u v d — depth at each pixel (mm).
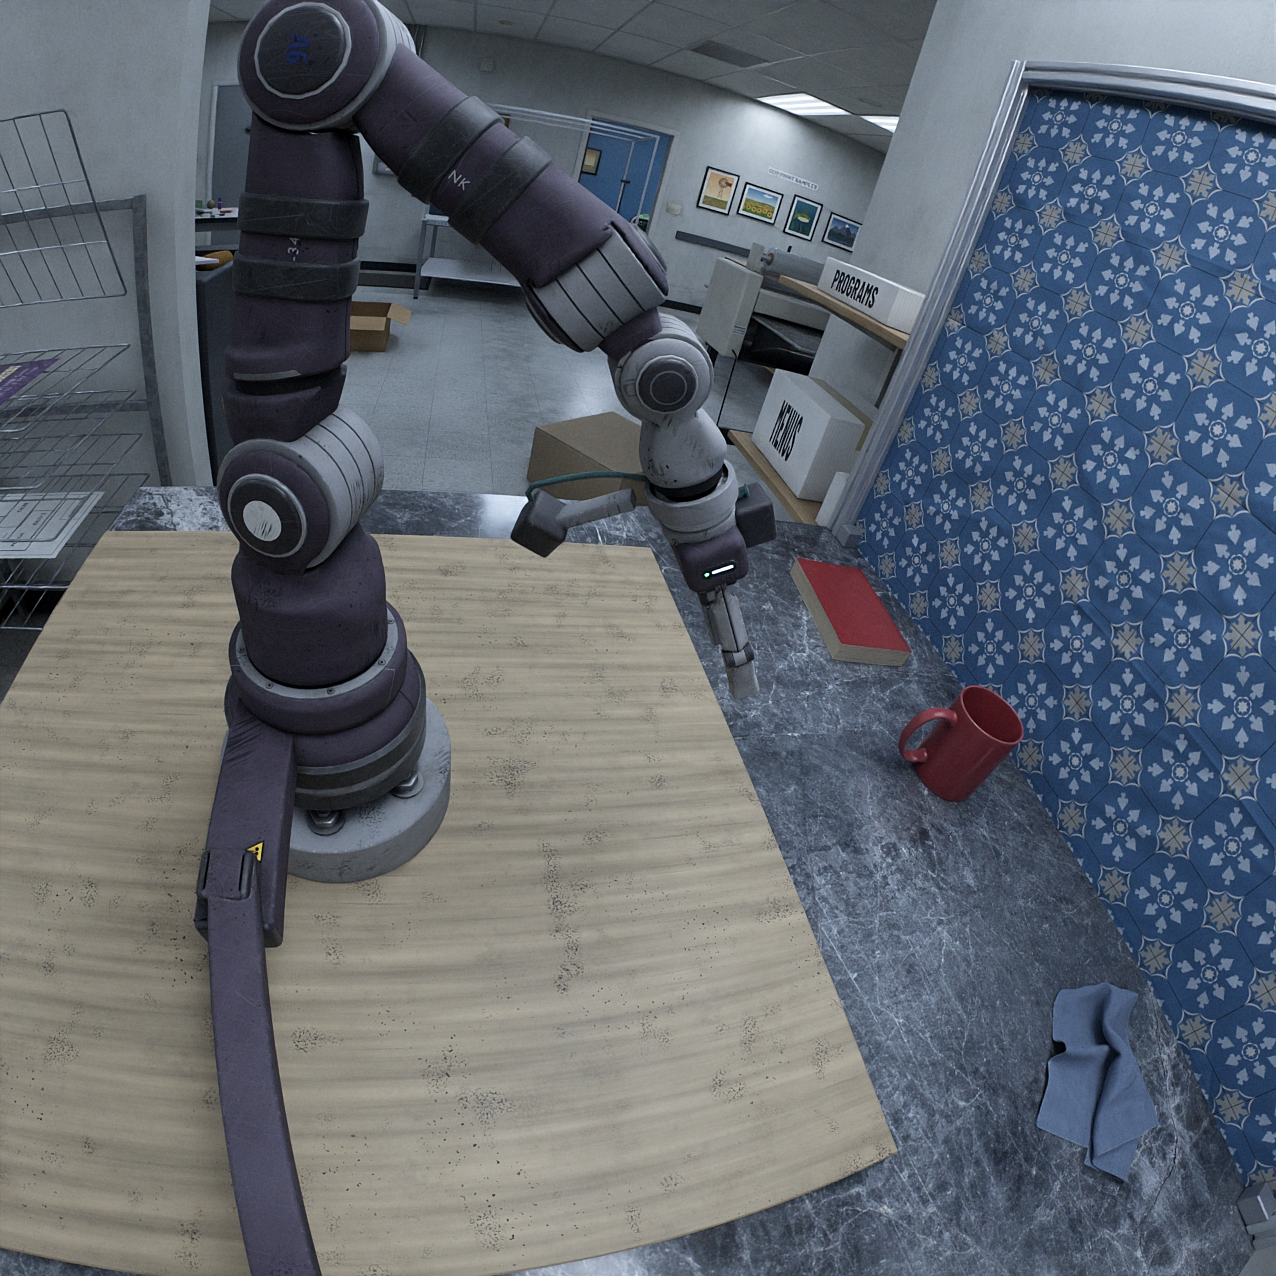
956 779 568
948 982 426
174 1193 196
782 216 6259
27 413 1049
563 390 3709
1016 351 636
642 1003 363
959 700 563
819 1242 263
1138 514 501
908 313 980
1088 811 550
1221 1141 299
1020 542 658
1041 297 586
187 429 1280
